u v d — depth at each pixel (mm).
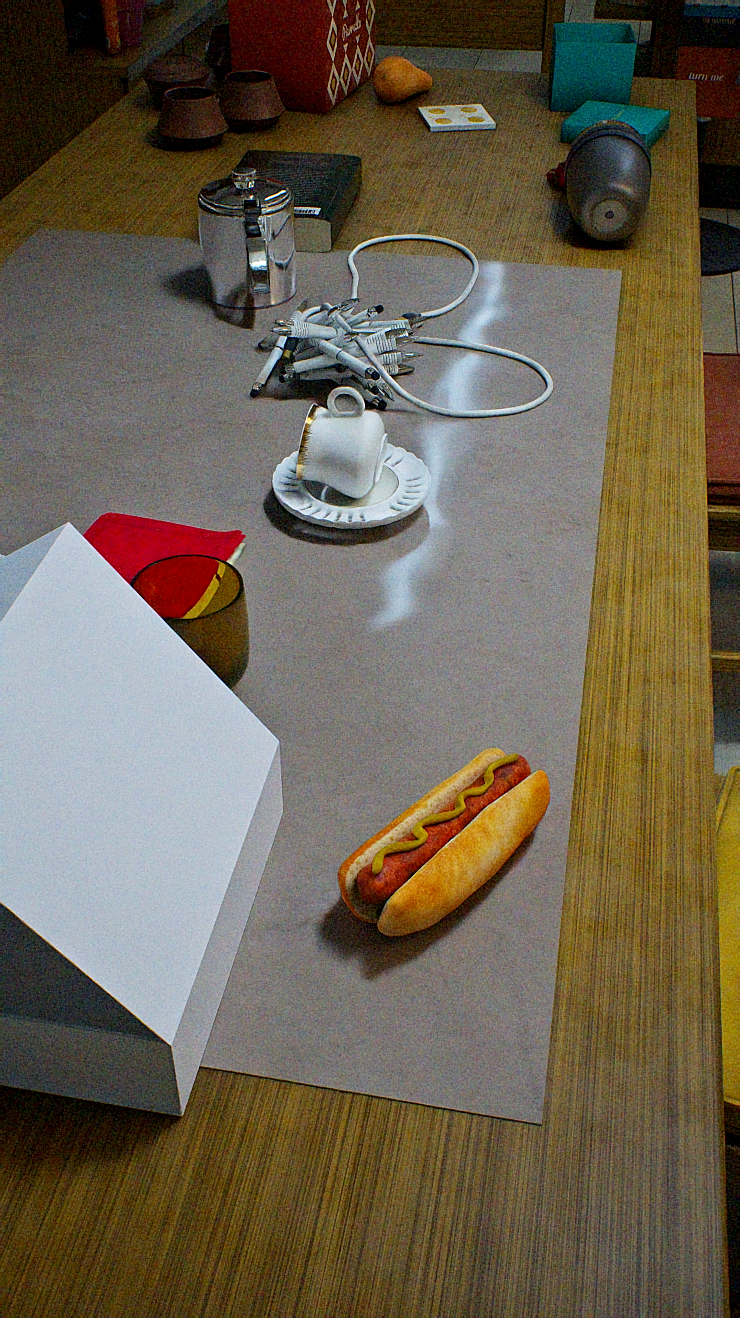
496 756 795
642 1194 616
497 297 1436
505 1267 588
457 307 1415
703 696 902
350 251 1542
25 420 1213
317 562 1030
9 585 673
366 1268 588
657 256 1532
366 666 927
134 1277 585
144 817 656
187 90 1853
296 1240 598
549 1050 678
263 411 1227
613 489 1118
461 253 1539
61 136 3428
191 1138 638
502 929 740
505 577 1013
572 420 1214
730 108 3252
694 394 1257
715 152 3686
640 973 717
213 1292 579
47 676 641
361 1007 698
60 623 664
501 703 895
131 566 1010
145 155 1824
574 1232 601
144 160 1807
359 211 1649
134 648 703
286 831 800
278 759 779
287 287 1415
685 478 1133
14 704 616
